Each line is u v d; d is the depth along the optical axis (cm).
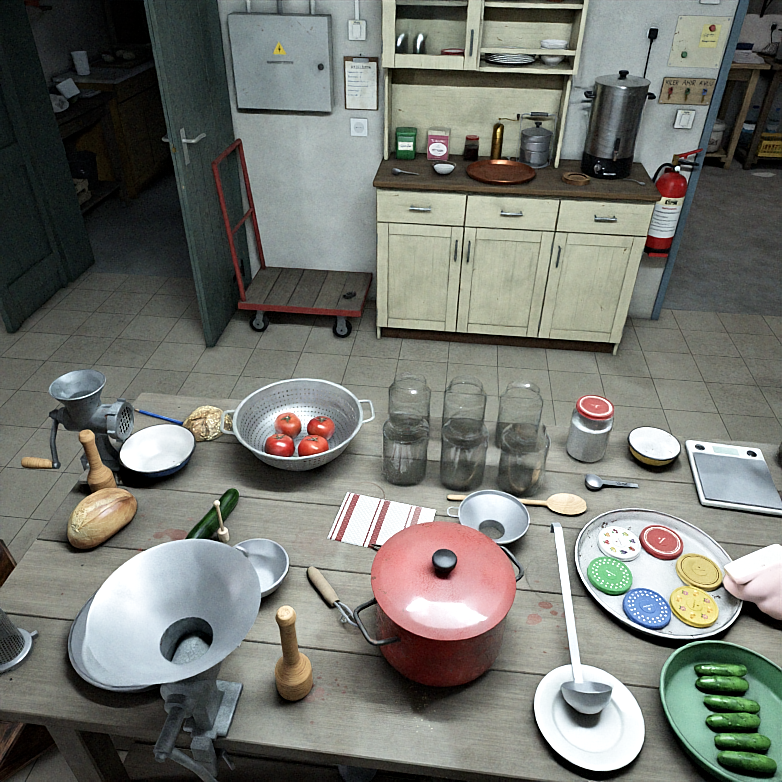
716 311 377.1
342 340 347.8
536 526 138.1
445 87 311.3
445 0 271.0
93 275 406.5
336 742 101.9
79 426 143.6
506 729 103.7
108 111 461.8
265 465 152.4
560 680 108.8
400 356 335.9
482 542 112.5
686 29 286.9
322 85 309.3
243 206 359.7
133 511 136.1
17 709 105.6
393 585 104.8
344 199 350.5
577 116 312.9
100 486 140.7
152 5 249.5
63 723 105.6
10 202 341.1
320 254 371.0
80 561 129.6
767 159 612.7
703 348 344.8
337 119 326.9
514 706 106.7
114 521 131.3
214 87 314.2
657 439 157.6
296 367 326.9
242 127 334.8
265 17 295.4
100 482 140.2
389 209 303.1
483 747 101.5
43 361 329.1
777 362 334.7
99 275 406.5
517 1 270.5
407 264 318.9
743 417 297.8
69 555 130.7
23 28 337.9
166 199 513.7
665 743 102.2
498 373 324.3
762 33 575.9
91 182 466.3
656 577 127.7
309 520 138.8
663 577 127.7
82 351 336.8
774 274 416.7
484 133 321.3
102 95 450.9
